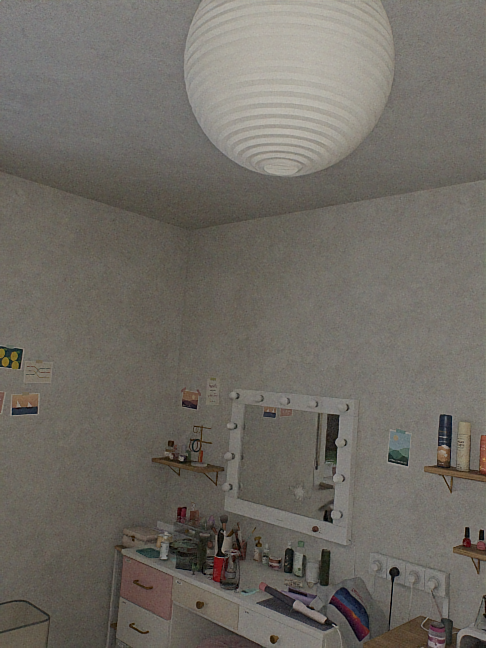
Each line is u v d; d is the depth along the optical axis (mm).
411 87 1768
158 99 1971
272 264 3210
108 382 3274
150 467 3478
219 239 3518
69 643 3091
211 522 3001
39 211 2989
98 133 2296
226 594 2482
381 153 2278
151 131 2238
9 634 2536
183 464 3262
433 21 1447
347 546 2698
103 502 3245
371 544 2619
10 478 2870
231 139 1096
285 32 964
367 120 1086
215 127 1100
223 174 2649
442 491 2432
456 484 2397
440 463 2349
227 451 3271
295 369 3020
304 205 3015
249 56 984
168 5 1464
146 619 2811
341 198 2858
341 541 2671
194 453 3445
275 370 3108
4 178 2860
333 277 2928
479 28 1460
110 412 3282
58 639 3046
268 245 3247
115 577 3222
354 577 2656
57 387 3053
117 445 3314
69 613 3092
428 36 1509
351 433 2702
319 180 2631
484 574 2283
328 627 2209
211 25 1022
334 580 2723
